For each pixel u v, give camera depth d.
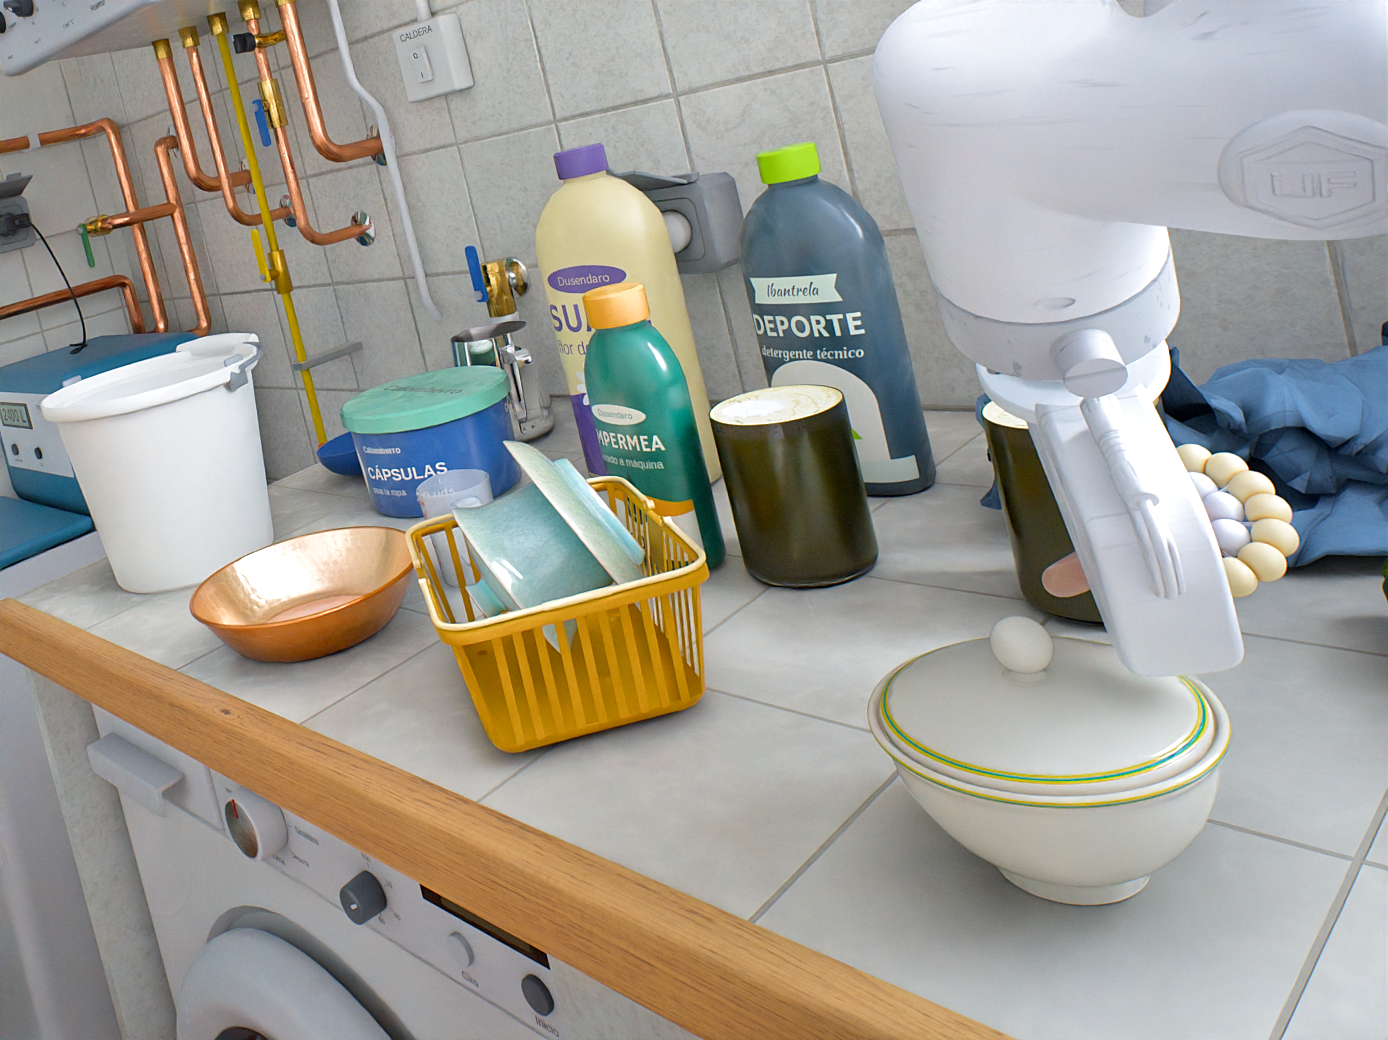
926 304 0.945
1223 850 0.420
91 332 1.978
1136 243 0.382
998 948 0.401
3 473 1.864
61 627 0.935
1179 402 0.660
